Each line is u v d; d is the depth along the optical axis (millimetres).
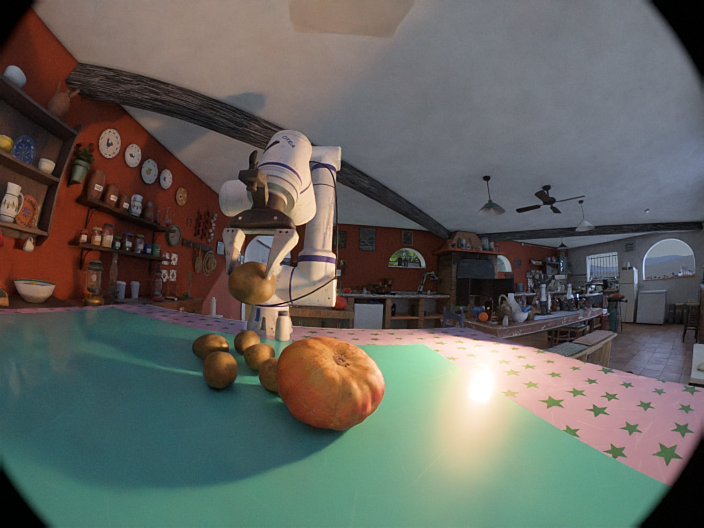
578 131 988
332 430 269
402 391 402
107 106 811
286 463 188
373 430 270
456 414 291
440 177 2405
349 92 1265
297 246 4738
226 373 339
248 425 254
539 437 168
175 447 159
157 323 687
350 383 279
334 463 196
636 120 462
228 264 333
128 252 1258
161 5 361
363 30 763
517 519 61
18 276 324
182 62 808
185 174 2199
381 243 4891
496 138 1489
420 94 1208
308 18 686
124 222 1336
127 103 815
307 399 251
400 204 3093
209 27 625
